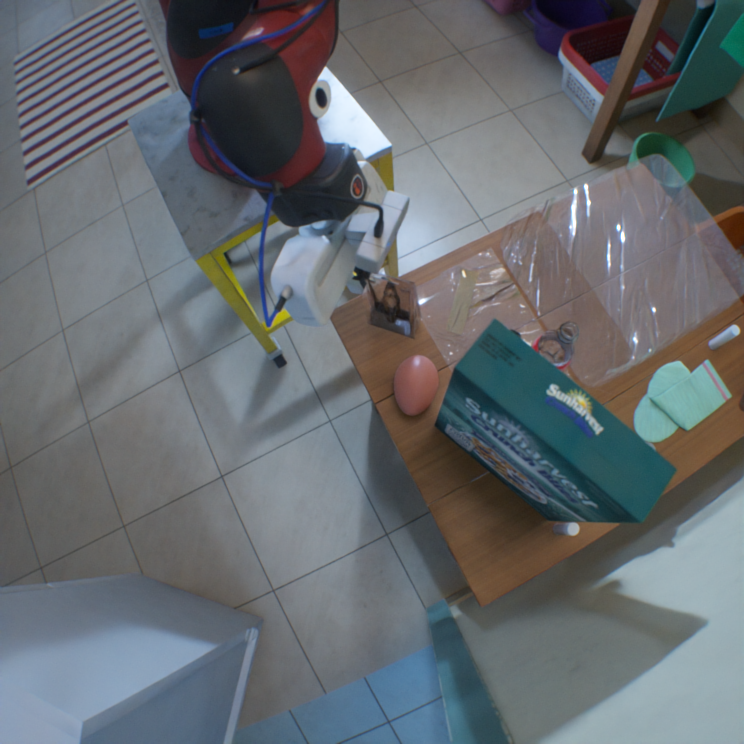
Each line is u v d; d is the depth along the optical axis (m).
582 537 0.673
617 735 0.288
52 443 1.322
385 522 1.226
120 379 1.359
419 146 1.498
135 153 1.568
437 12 1.666
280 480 1.265
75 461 1.305
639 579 0.575
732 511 0.583
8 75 1.776
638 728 0.282
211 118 0.417
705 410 0.702
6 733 0.440
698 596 0.423
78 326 1.411
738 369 0.718
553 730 0.345
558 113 1.513
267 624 1.175
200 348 1.368
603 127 1.300
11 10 1.941
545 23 1.457
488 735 0.378
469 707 0.460
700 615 0.384
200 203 0.812
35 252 1.495
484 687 0.496
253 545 1.227
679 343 0.735
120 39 1.744
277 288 0.550
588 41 1.404
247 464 1.280
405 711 1.103
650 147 1.298
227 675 1.020
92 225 1.502
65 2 1.890
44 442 1.324
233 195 0.811
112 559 1.231
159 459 1.295
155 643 0.775
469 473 0.706
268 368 1.342
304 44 0.438
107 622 0.787
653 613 0.453
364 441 1.279
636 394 0.719
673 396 0.705
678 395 0.707
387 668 1.134
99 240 1.485
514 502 0.692
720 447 0.690
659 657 0.361
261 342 1.182
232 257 1.434
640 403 0.714
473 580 0.668
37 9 1.906
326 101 0.471
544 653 0.522
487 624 0.775
